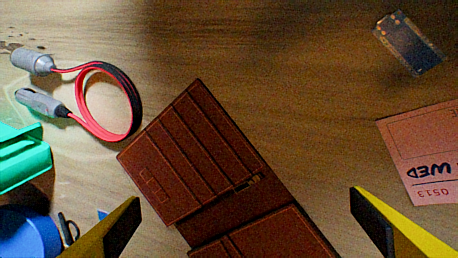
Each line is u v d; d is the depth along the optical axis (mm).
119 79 275
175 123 268
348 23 184
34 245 404
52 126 374
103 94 311
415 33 166
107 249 101
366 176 206
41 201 448
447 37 163
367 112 193
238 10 214
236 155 248
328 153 214
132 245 366
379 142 195
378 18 175
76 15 295
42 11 319
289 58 207
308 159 222
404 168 191
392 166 196
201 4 227
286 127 223
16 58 324
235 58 227
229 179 259
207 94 246
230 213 275
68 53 318
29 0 324
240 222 272
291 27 200
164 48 256
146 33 260
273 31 207
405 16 165
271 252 258
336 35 189
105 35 285
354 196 118
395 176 197
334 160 213
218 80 240
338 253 234
